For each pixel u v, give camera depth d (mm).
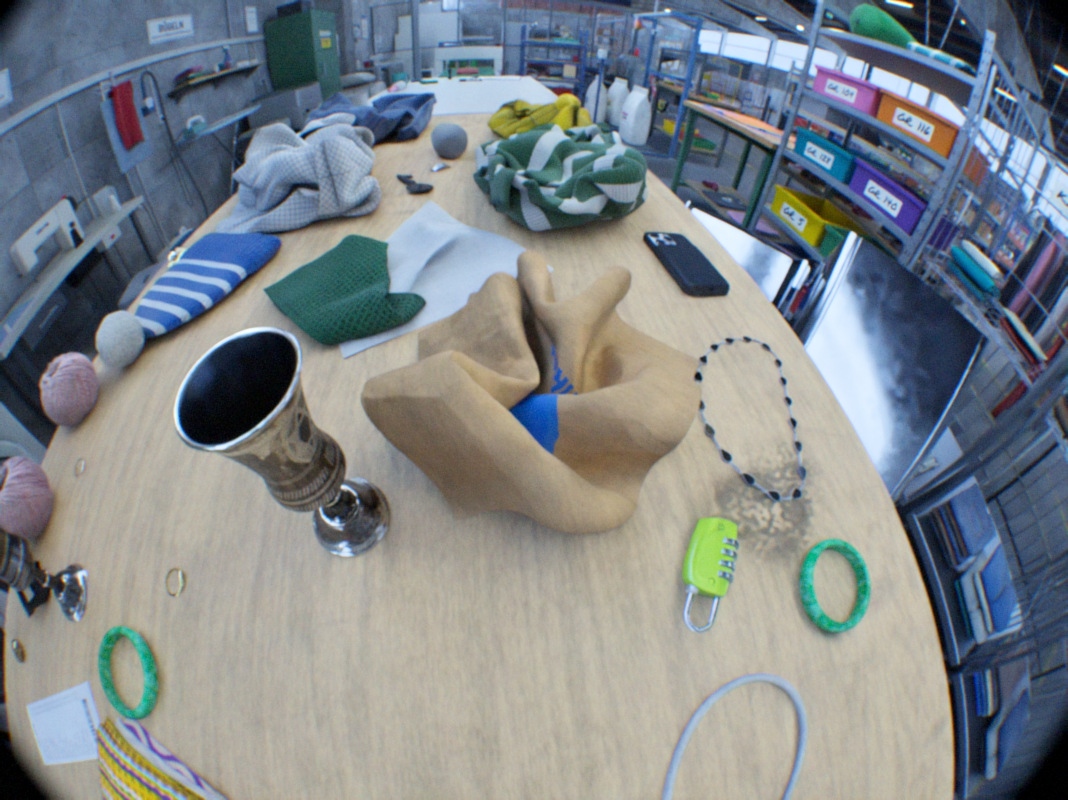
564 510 169
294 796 90
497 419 171
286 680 138
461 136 619
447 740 132
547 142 462
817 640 161
